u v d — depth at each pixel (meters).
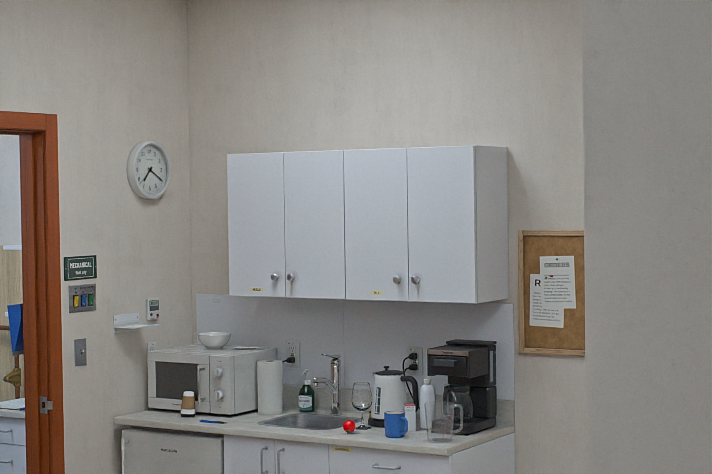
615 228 1.338
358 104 6.006
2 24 5.488
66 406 5.806
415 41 5.848
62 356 5.784
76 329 5.855
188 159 6.498
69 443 5.822
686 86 1.297
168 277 6.375
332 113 6.078
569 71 5.486
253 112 6.302
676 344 1.310
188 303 6.502
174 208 6.411
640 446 1.332
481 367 5.496
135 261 6.178
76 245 5.854
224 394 5.952
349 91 6.028
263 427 5.684
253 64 6.293
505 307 5.659
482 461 5.405
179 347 6.292
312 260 5.788
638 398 1.332
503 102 5.642
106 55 6.009
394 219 5.573
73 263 5.831
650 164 1.318
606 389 1.348
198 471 5.801
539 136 5.563
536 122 5.568
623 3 1.326
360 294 5.669
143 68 6.220
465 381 5.602
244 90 6.324
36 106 5.650
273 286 5.897
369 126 5.981
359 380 6.041
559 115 5.515
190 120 6.494
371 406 6.001
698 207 1.294
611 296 1.343
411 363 5.894
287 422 5.959
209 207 6.452
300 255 5.819
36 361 5.721
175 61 6.413
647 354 1.325
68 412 5.816
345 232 5.697
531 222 5.594
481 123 5.698
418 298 5.527
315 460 5.488
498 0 5.639
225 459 5.724
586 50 1.348
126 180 6.124
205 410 6.010
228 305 6.403
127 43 6.126
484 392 5.564
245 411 6.031
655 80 1.312
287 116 6.204
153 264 6.284
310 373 6.175
